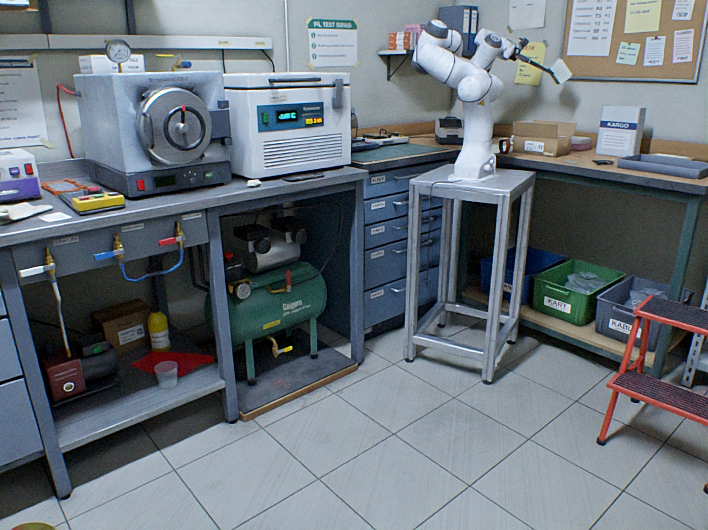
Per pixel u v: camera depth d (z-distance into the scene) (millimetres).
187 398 1747
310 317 2191
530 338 2493
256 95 1685
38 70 1745
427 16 2849
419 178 2052
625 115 2215
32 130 1779
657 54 2230
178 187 1622
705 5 2049
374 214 2233
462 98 1922
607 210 2581
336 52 2522
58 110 1818
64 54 1783
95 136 1663
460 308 2515
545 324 2355
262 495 1581
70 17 1764
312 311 2164
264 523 1480
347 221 2294
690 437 1797
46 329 1984
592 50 2436
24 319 1349
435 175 2108
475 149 2009
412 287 2167
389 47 2652
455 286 2712
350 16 2521
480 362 2294
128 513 1509
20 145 1767
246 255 2065
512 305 2372
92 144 1710
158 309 1975
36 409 1427
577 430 1851
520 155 2296
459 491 1590
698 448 1742
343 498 1569
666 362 2269
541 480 1626
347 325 2476
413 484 1620
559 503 1536
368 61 2666
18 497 1558
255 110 1697
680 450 1738
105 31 1848
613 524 1456
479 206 3173
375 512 1517
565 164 2084
